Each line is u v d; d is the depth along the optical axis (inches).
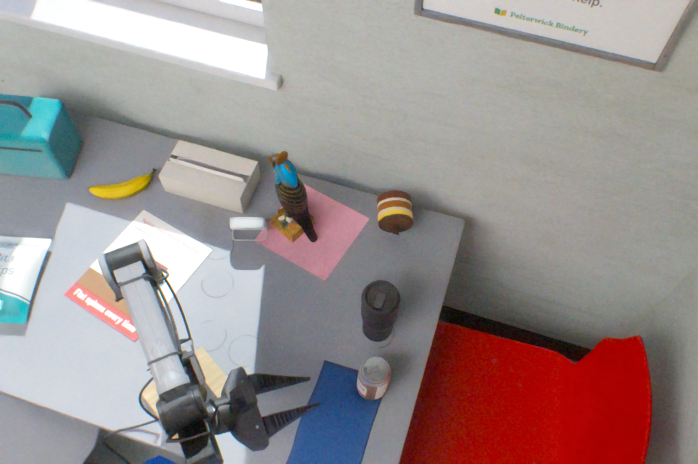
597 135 55.04
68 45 67.39
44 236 64.81
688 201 58.18
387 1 50.31
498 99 55.11
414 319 61.20
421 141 62.59
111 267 45.17
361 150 66.64
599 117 53.35
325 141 67.27
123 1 65.27
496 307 85.40
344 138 65.88
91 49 66.75
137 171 68.91
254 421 47.54
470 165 63.30
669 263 66.40
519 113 55.69
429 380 69.99
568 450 65.68
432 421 67.89
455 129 59.75
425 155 64.14
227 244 64.78
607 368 63.47
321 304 61.76
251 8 62.34
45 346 59.19
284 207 61.08
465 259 77.92
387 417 56.62
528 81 52.52
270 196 67.71
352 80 58.63
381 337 59.13
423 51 53.30
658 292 71.22
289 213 61.66
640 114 51.78
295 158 71.48
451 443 66.80
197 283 62.60
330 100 61.78
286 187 59.17
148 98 70.76
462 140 60.69
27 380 57.60
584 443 64.29
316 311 61.39
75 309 61.03
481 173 63.79
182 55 61.81
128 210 66.51
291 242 65.00
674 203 58.95
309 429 55.88
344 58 56.70
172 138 71.19
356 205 67.38
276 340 59.89
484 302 85.29
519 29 48.30
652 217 61.43
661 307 71.71
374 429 56.09
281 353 59.29
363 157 67.51
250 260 63.94
